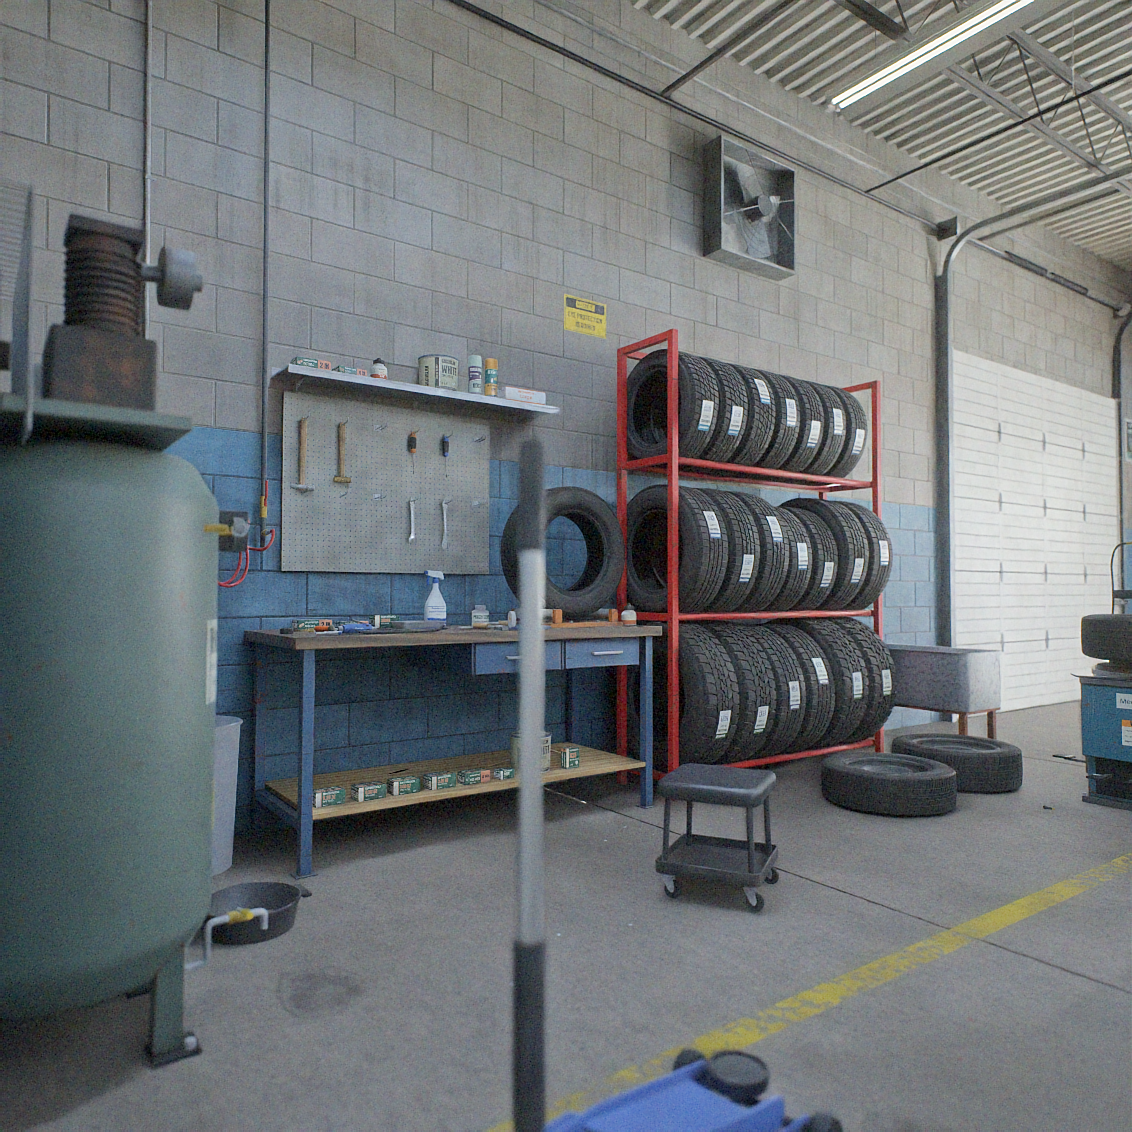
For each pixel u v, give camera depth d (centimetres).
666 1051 190.2
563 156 466.3
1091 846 346.0
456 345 423.4
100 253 175.3
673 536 420.2
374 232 398.9
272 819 364.3
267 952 241.7
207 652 198.6
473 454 425.1
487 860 323.3
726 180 540.7
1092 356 857.0
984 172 695.9
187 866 190.4
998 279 748.5
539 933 121.5
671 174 514.9
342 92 391.3
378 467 394.6
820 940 250.8
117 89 336.2
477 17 435.6
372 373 374.7
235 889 271.0
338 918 266.4
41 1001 170.6
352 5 395.4
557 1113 167.8
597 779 462.2
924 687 527.7
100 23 333.4
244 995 216.3
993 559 722.1
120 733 176.2
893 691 499.9
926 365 677.4
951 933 256.8
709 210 525.4
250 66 367.0
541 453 123.1
